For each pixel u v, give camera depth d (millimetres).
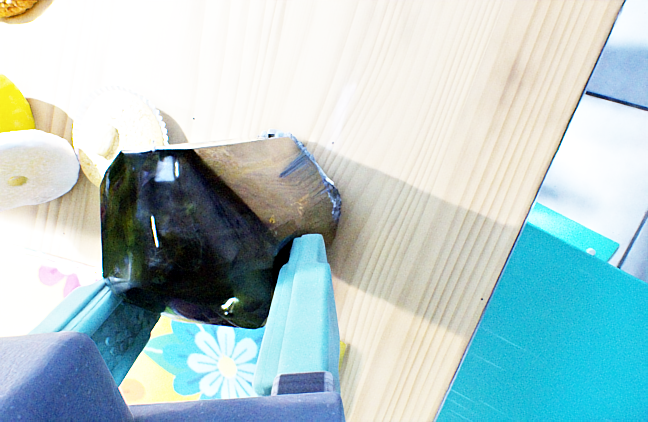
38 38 252
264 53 227
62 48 250
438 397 252
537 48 201
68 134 262
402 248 236
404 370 253
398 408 259
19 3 241
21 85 261
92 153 242
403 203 230
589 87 842
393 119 221
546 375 352
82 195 270
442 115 216
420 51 211
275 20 222
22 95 253
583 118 857
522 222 221
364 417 266
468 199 223
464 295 235
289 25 221
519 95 207
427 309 241
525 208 218
